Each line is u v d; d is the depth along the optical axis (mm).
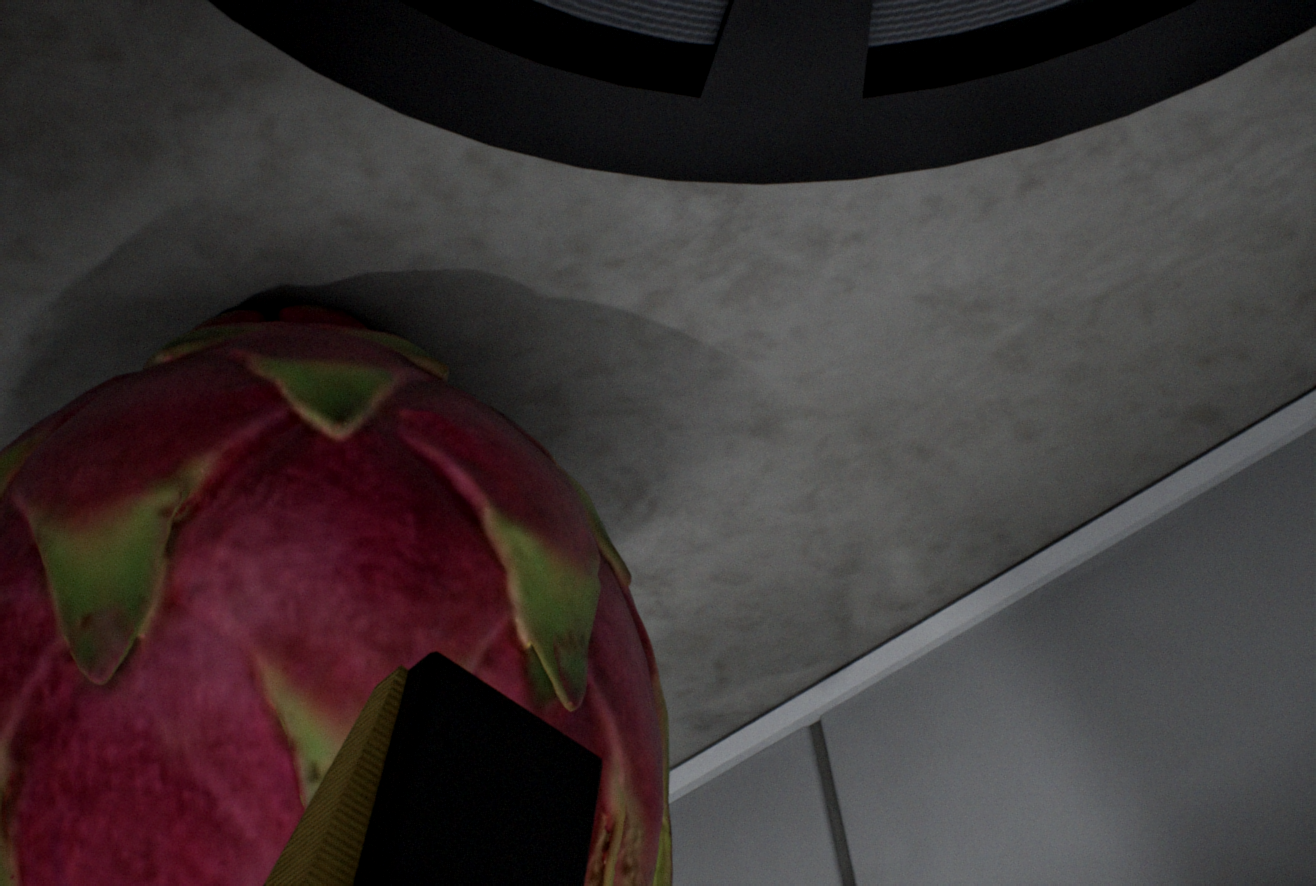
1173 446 316
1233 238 279
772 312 277
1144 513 323
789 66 227
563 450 294
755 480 306
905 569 332
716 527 315
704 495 307
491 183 250
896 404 297
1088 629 325
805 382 290
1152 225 274
